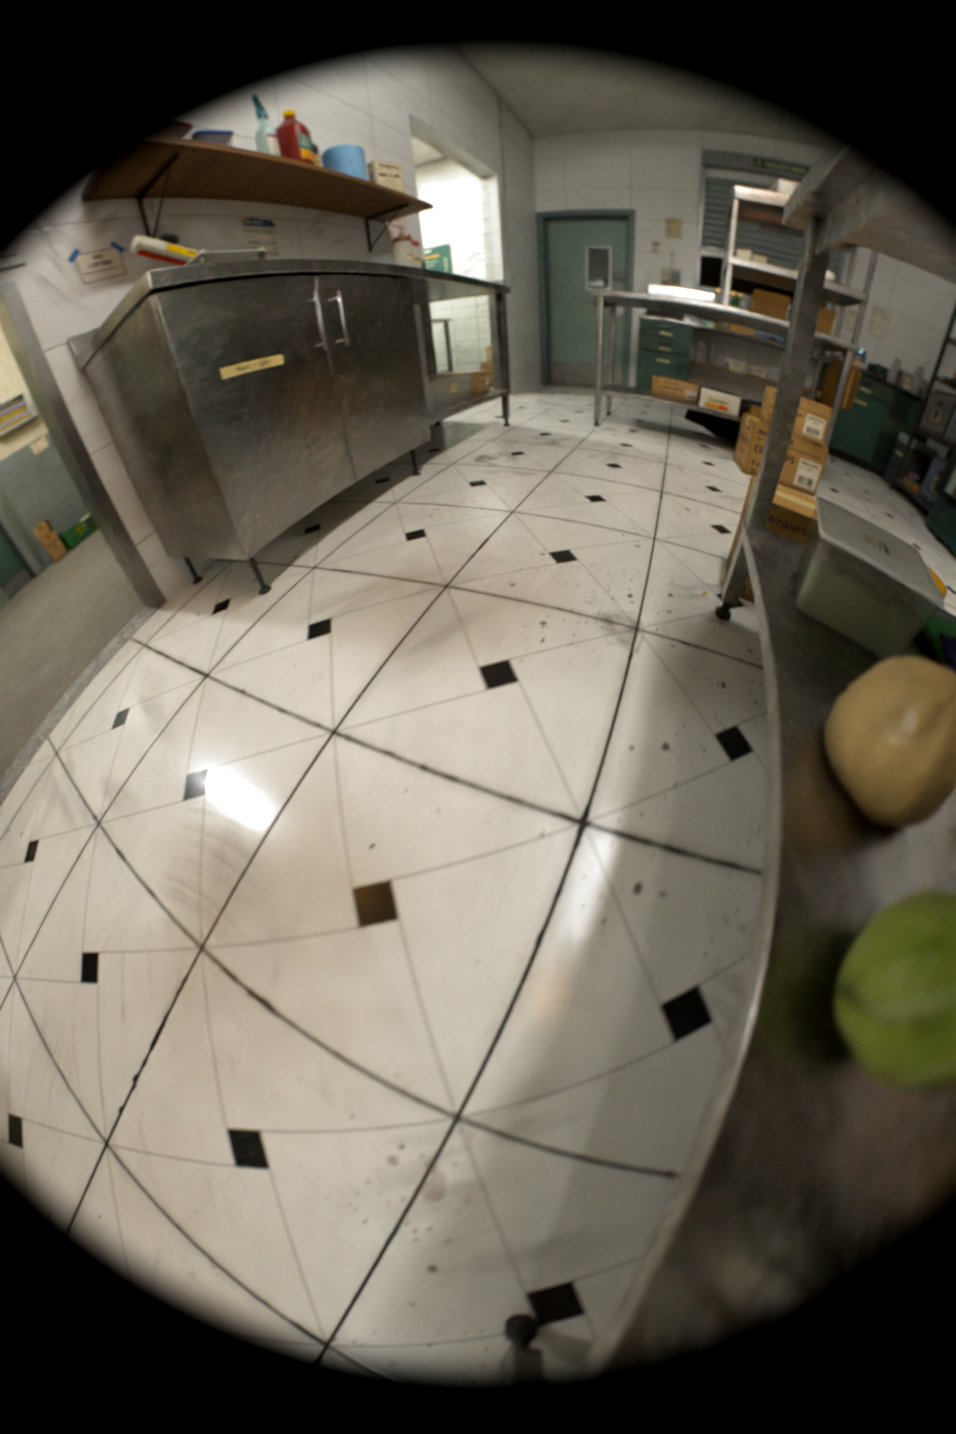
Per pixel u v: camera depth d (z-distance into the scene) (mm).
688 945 434
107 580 1393
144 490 787
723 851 510
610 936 458
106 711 776
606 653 767
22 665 1047
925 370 1395
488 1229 210
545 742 651
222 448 651
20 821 555
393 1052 372
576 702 698
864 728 266
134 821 576
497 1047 377
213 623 950
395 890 514
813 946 221
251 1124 282
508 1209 229
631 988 410
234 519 773
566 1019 394
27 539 1880
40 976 343
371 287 740
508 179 1357
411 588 940
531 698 709
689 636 790
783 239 1268
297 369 715
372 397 1009
